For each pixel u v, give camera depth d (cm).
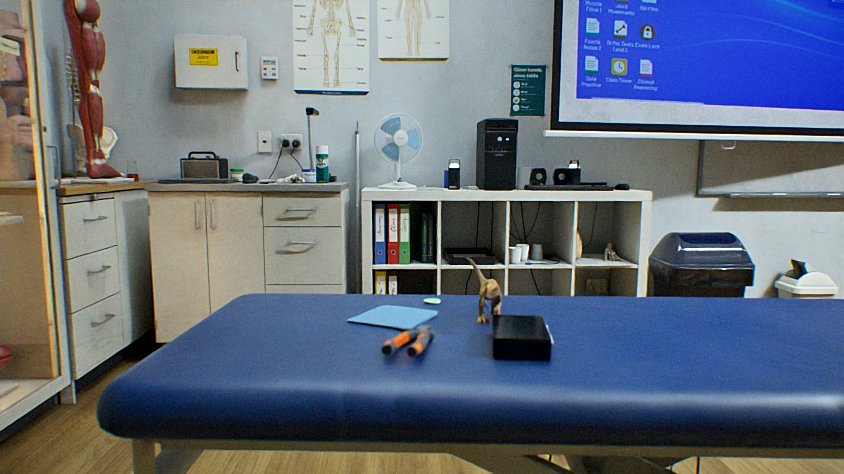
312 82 318.9
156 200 273.6
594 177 334.0
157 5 309.7
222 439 84.3
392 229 296.8
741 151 334.9
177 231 276.0
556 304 133.7
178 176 322.2
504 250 298.7
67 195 228.7
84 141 290.8
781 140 310.5
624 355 98.1
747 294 348.2
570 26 274.8
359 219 330.5
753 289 348.0
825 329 114.7
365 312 123.1
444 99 323.8
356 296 141.0
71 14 256.6
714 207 340.0
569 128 281.5
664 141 333.3
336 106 321.4
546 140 329.8
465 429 81.8
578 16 275.0
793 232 344.5
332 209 278.3
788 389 84.3
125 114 316.3
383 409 82.4
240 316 122.1
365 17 315.7
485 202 332.8
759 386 85.1
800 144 336.1
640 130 290.8
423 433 82.2
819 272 348.7
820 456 91.4
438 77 322.1
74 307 236.2
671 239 309.8
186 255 277.7
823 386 85.1
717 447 91.6
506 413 81.9
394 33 317.6
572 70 278.0
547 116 328.0
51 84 299.0
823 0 306.1
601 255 331.8
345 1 314.1
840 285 350.5
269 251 279.5
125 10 309.2
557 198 293.1
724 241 303.7
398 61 319.8
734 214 341.2
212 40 304.6
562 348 101.3
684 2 287.1
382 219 295.8
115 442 206.7
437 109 324.4
